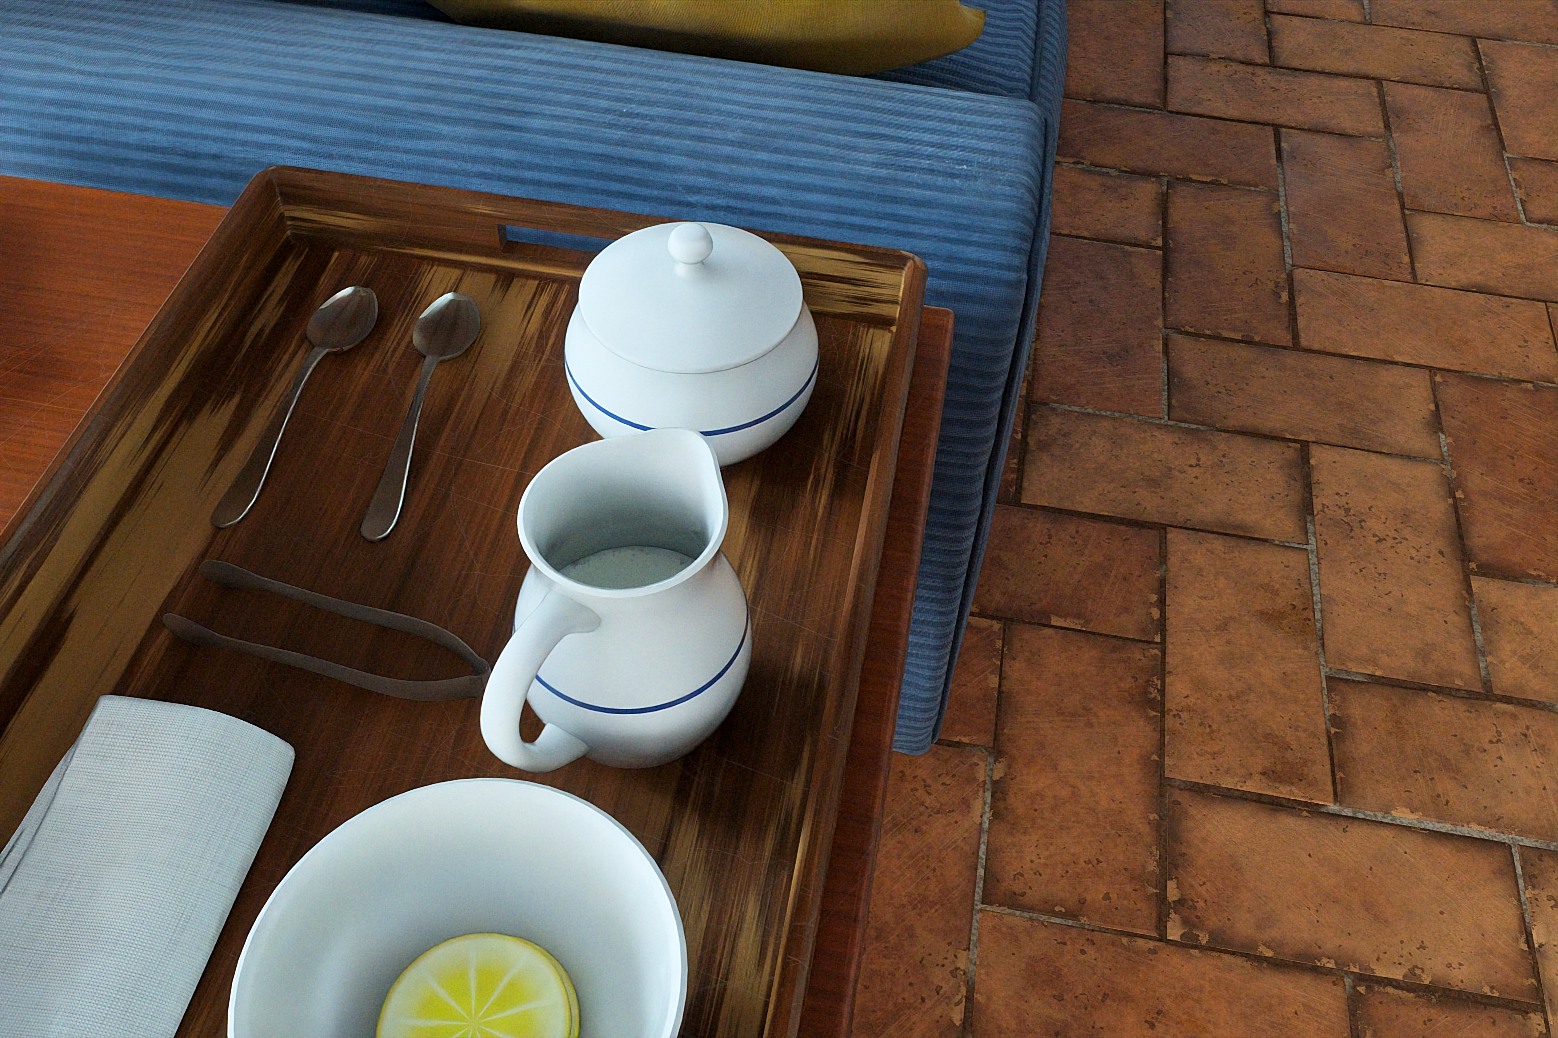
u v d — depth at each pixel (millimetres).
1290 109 1753
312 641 505
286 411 567
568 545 467
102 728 463
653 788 471
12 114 749
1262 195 1636
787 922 404
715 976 430
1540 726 1171
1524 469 1362
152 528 537
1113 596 1247
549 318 621
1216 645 1215
